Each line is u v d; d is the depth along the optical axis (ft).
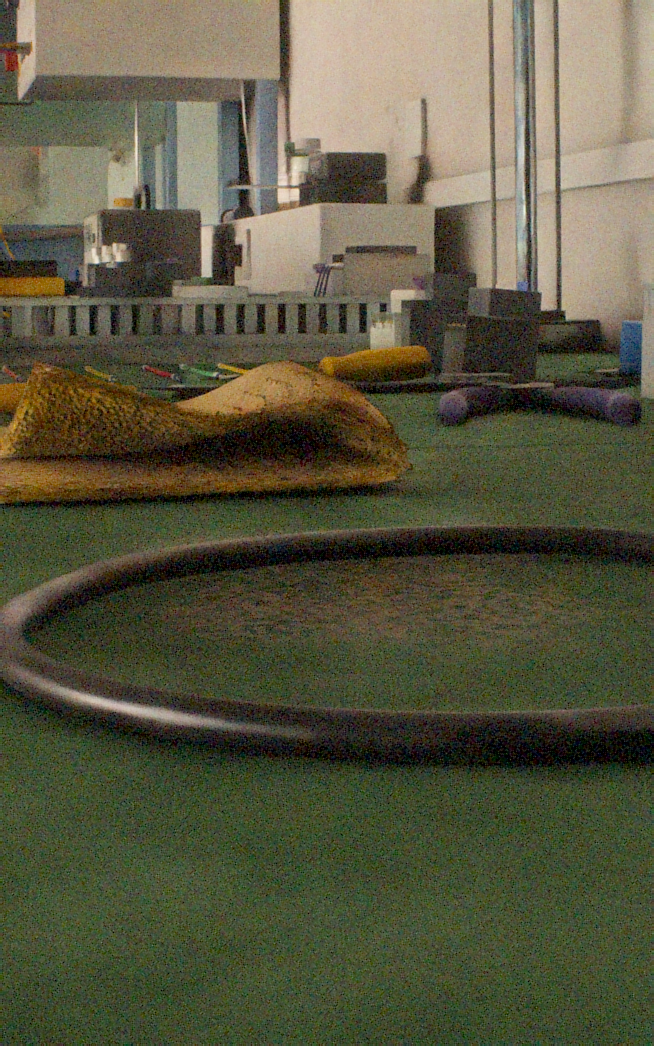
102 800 0.855
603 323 7.139
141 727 0.966
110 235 10.560
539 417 3.363
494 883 0.733
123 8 12.222
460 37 8.779
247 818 0.826
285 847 0.782
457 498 2.076
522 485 2.210
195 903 0.711
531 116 6.579
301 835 0.800
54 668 1.031
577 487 2.186
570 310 7.484
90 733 0.984
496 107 8.298
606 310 7.104
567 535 1.592
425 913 0.698
